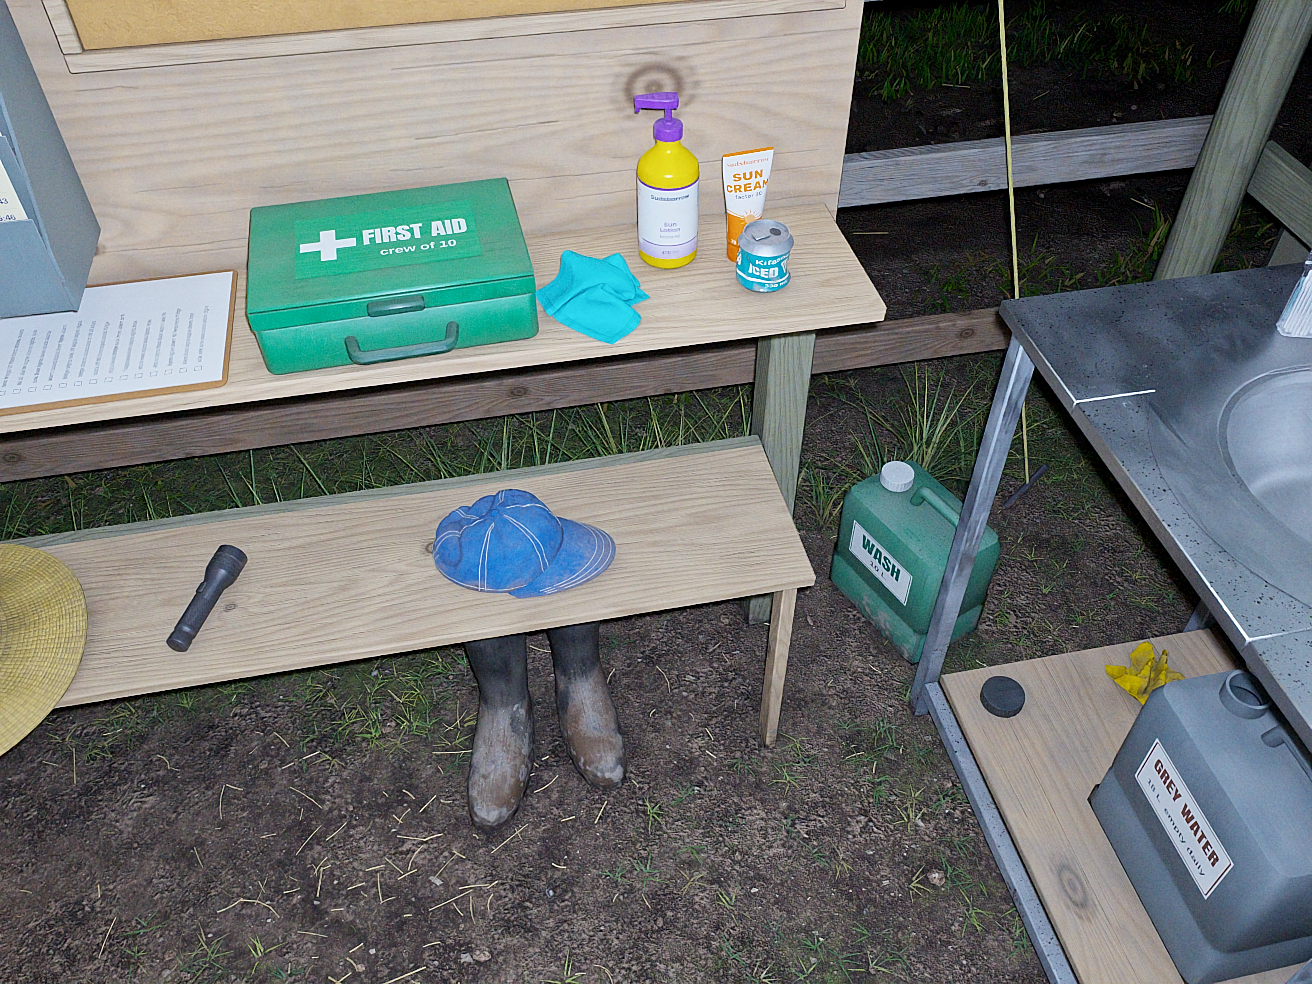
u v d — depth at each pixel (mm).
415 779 1882
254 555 1600
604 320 1257
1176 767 1453
